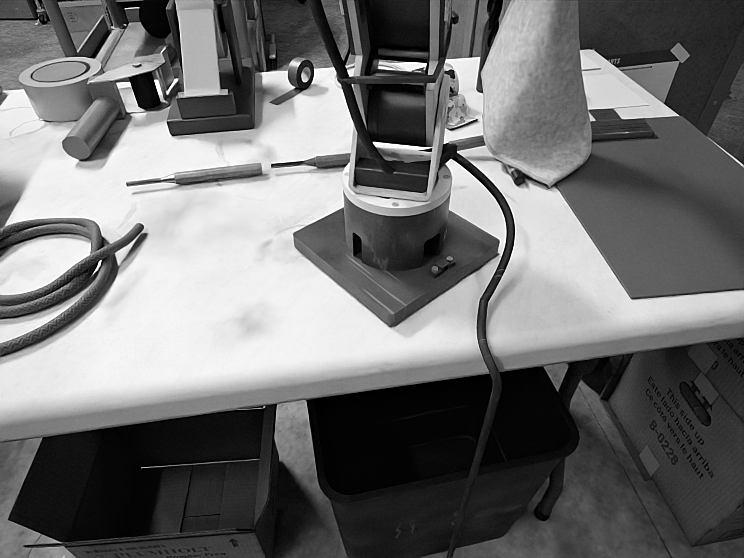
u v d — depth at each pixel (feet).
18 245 1.663
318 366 1.311
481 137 1.992
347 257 1.519
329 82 2.579
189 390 1.275
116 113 2.229
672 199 1.804
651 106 2.356
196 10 2.134
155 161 2.037
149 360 1.321
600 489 3.501
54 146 2.130
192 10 2.132
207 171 1.890
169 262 1.597
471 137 2.002
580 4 2.902
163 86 2.425
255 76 2.641
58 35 3.692
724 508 2.893
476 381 3.386
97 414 1.264
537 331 1.385
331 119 2.287
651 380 3.412
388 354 1.335
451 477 2.291
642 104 2.363
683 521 3.254
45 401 1.240
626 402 3.725
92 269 1.533
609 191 1.843
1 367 1.308
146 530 3.296
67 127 2.251
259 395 1.318
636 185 1.869
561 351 1.404
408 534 2.791
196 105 2.115
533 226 1.714
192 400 1.287
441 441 3.751
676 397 3.187
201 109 2.129
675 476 3.277
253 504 3.412
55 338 1.377
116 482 3.221
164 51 2.461
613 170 1.944
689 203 1.786
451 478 2.287
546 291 1.491
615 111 2.219
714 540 3.184
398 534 2.752
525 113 1.829
